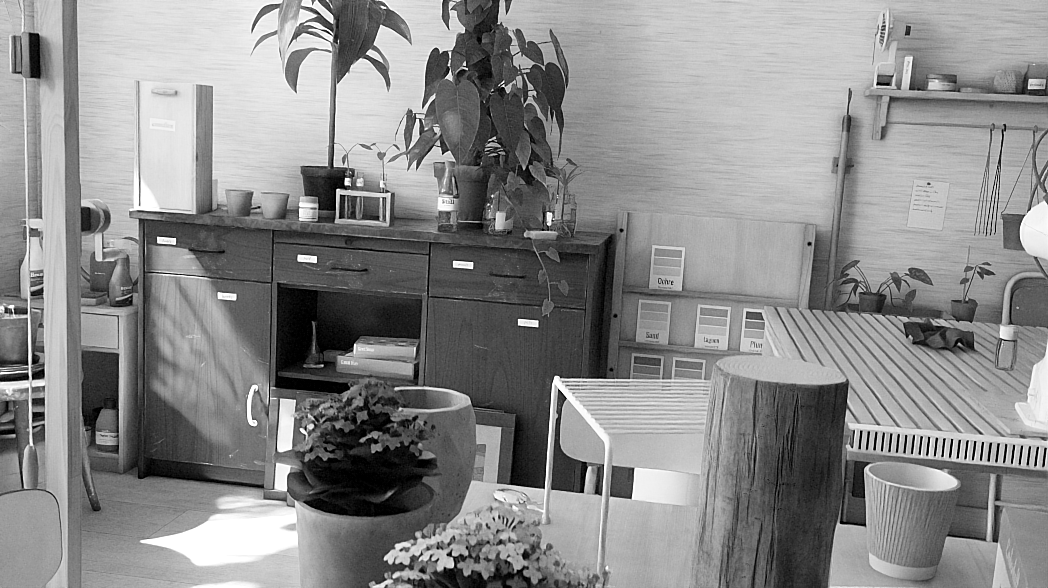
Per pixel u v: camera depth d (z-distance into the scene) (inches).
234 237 135.79
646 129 139.41
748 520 35.27
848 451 74.83
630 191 140.92
